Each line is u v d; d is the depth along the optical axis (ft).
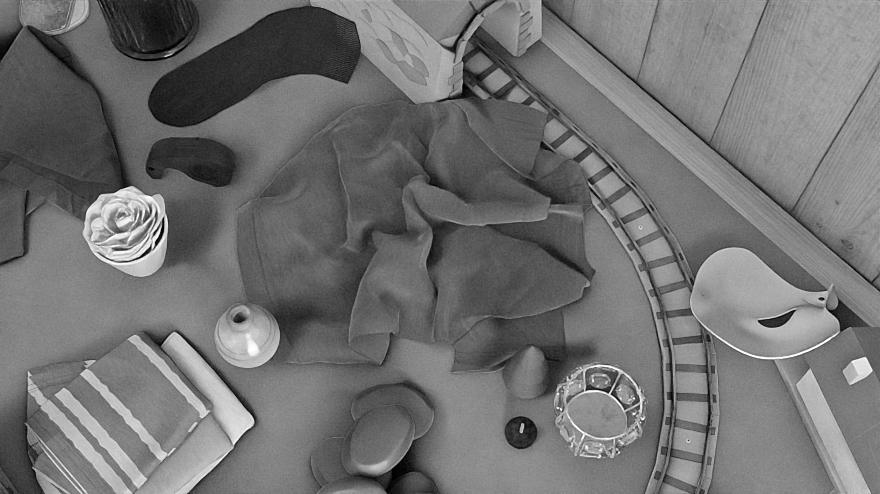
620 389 3.473
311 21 4.200
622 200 3.845
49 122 3.960
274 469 3.443
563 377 3.571
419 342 3.628
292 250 3.765
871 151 3.318
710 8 3.494
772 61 3.417
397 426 3.328
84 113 3.972
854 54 3.117
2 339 3.643
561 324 3.647
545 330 3.634
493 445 3.472
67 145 3.935
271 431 3.497
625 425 3.472
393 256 3.579
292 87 4.081
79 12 4.232
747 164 3.875
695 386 3.541
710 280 3.658
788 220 3.827
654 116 4.021
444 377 3.573
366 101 4.051
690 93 3.877
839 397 3.233
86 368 3.534
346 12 4.055
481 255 3.720
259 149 3.963
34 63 3.980
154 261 3.616
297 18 4.212
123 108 4.045
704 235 3.796
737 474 3.425
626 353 3.606
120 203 3.540
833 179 3.547
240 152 3.958
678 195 3.867
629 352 3.607
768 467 3.434
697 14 3.565
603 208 3.827
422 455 3.459
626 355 3.603
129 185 3.900
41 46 4.015
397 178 3.840
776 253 3.763
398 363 3.596
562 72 4.102
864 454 3.163
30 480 3.433
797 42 3.273
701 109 3.886
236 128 4.003
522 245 3.710
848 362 3.222
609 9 3.945
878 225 3.514
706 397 3.520
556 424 3.396
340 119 3.945
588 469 3.436
